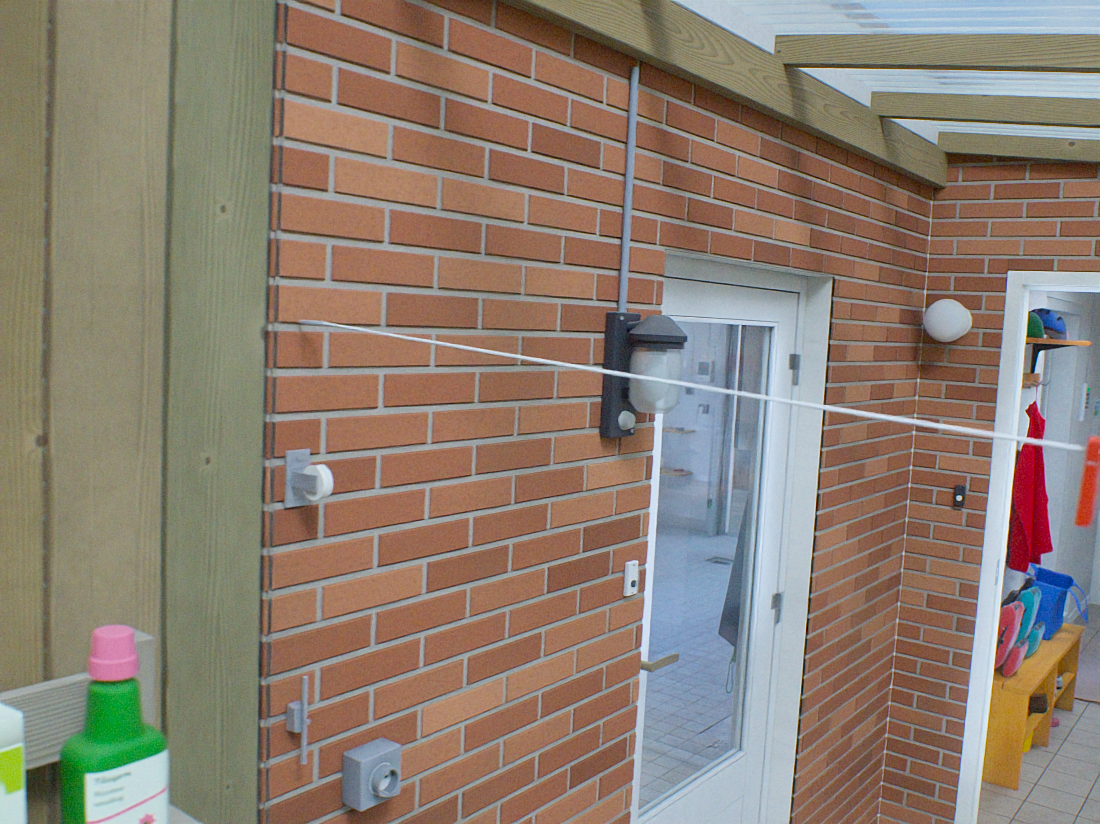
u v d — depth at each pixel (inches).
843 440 120.05
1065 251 127.81
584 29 70.83
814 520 116.60
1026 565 187.13
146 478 48.98
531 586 74.36
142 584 49.33
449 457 66.05
